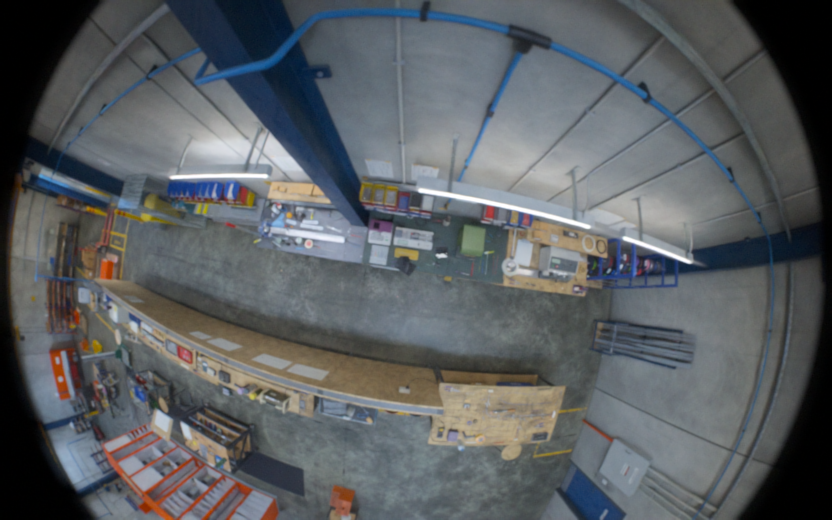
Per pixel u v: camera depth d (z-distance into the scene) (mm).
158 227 3450
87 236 3508
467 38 670
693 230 1488
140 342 3367
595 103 791
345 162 1883
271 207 2856
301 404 2667
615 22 361
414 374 3107
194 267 3648
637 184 1270
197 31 306
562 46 526
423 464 3469
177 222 3460
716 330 1417
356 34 691
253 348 2699
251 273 3684
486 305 3751
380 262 2860
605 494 2128
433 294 3744
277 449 3391
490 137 1313
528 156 1413
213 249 3694
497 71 810
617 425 2713
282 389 2258
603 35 442
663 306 2493
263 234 2677
